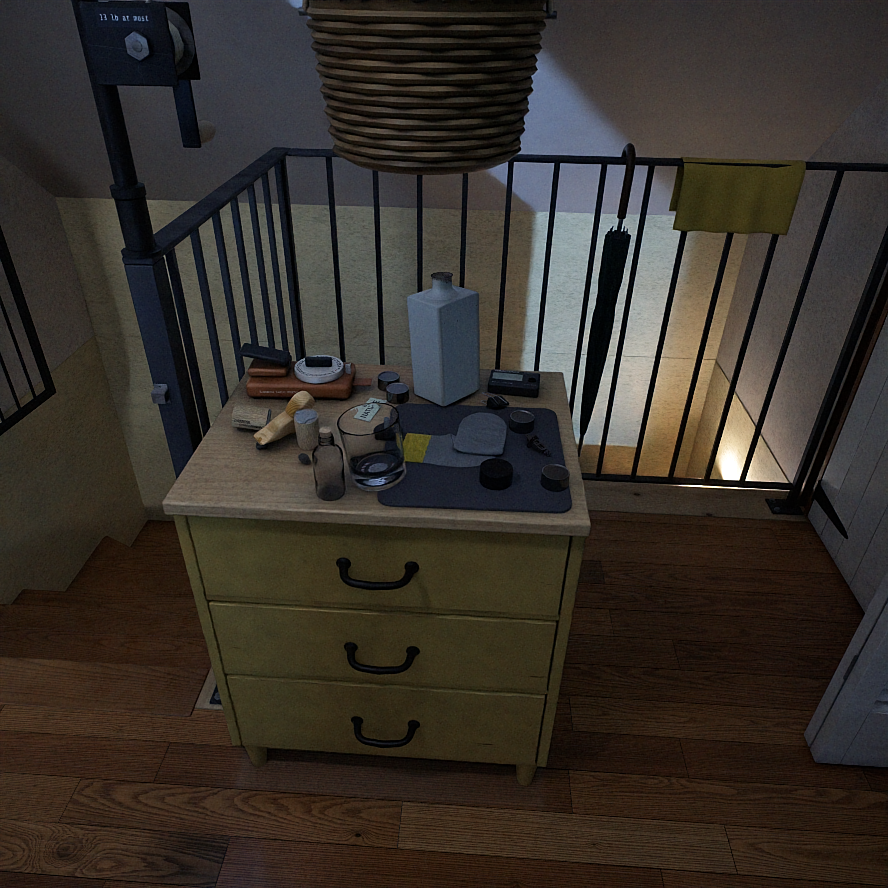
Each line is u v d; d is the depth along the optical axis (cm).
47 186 248.1
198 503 90.1
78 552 282.6
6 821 120.5
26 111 200.4
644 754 132.4
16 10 158.9
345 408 110.7
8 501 238.2
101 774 127.8
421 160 73.1
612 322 167.3
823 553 180.5
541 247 254.7
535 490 92.5
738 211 149.4
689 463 301.3
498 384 114.1
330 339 281.2
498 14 65.9
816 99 176.0
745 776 129.0
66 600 243.6
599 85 175.0
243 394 114.1
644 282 259.4
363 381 115.2
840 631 158.5
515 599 98.0
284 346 162.9
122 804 123.2
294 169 226.3
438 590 98.1
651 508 194.7
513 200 240.1
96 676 145.4
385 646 105.5
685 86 173.6
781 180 145.4
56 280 259.7
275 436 98.7
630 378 281.6
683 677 147.4
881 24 149.3
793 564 176.9
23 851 116.4
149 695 141.6
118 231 262.2
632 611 162.9
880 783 128.2
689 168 145.5
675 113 185.1
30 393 247.3
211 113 196.5
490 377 116.0
